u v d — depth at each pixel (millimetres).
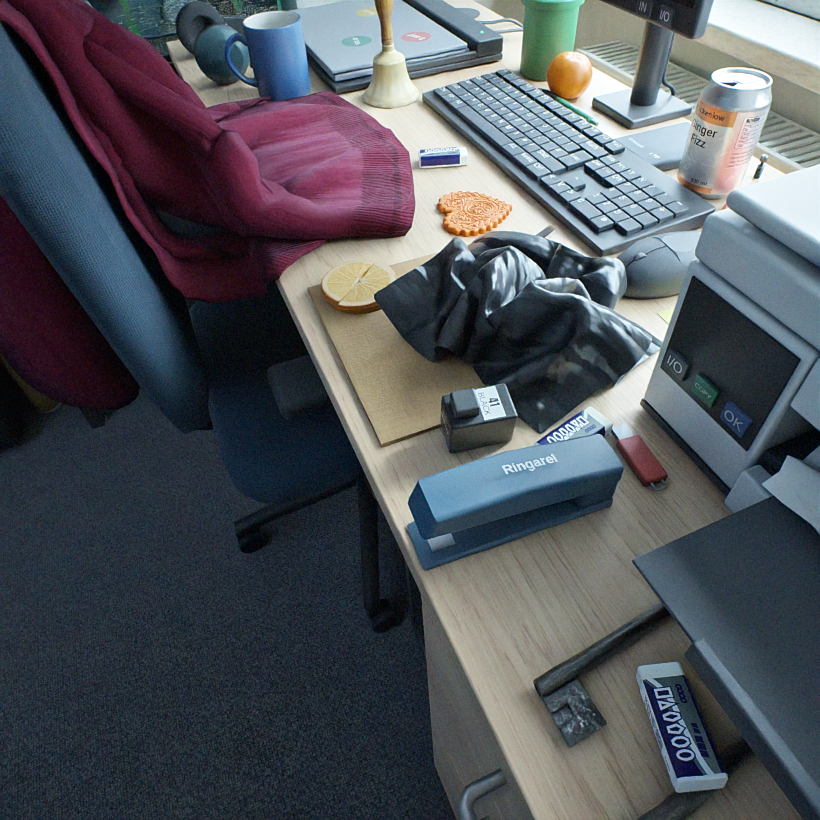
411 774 961
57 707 1050
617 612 365
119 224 584
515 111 791
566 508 406
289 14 869
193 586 1190
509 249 480
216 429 856
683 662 344
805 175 343
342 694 1045
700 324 379
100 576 1213
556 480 371
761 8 907
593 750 317
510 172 711
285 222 616
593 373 460
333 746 992
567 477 374
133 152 594
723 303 356
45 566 1233
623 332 445
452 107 823
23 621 1156
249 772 972
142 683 1071
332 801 941
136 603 1171
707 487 421
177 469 1384
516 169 709
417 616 986
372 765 971
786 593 307
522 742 320
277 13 873
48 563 1237
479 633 360
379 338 532
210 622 1140
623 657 347
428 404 478
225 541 1254
